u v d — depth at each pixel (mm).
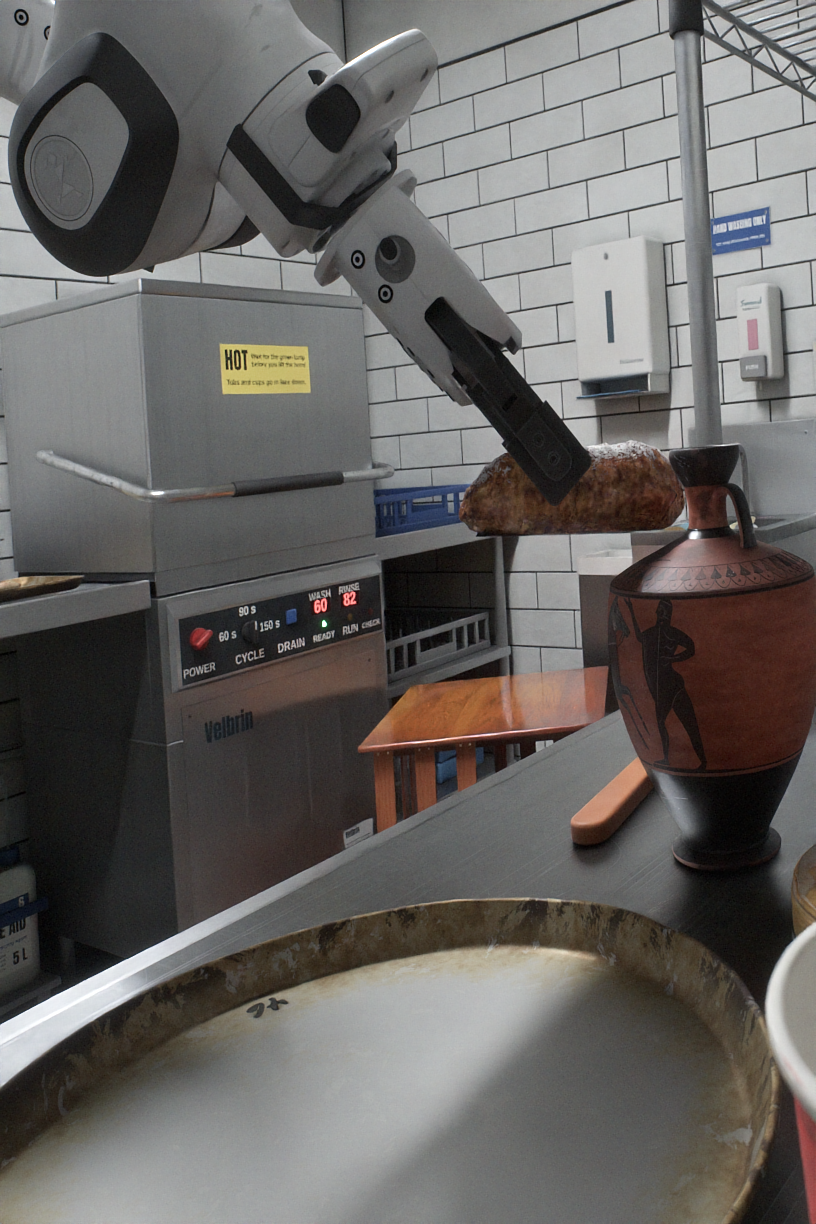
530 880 589
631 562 2994
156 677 2334
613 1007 445
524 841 646
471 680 2905
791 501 2895
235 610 2458
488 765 3405
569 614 3345
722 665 541
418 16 3600
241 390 2534
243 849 2476
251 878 2491
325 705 2701
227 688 2462
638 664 560
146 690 2357
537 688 2741
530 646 3440
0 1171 379
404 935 511
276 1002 472
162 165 546
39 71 556
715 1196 331
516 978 476
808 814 649
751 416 2966
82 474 2392
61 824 2577
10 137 552
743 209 2955
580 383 3139
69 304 2472
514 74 3380
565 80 3272
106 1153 379
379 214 546
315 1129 381
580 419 3293
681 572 561
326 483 2654
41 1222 352
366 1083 406
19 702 2728
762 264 2932
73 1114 404
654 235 3119
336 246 555
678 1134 362
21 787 2723
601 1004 449
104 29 537
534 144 3349
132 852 2413
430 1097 394
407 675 3098
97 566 2453
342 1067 418
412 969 493
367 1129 378
